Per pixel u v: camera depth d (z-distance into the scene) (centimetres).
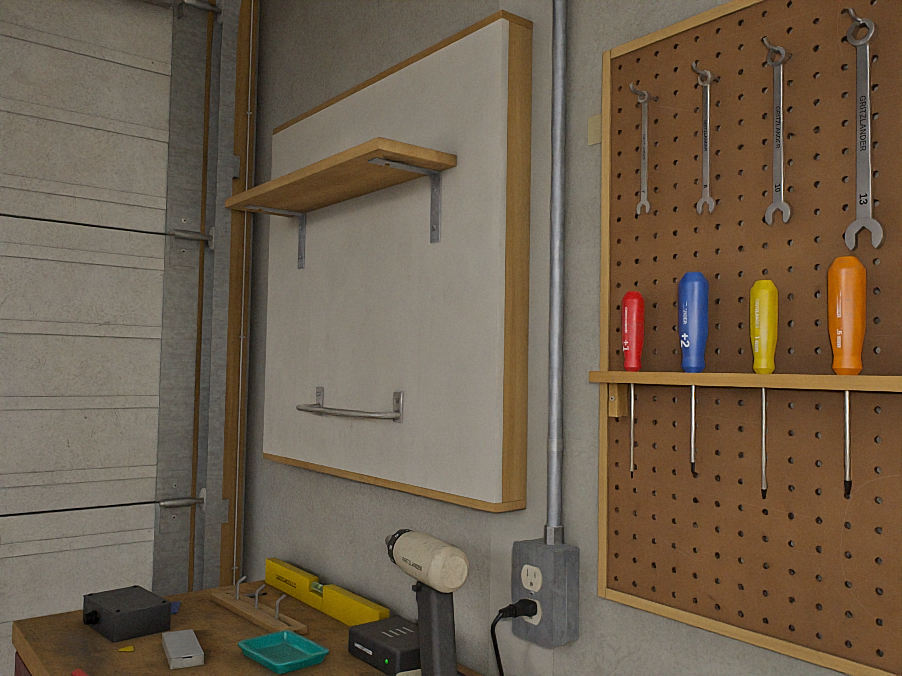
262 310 168.4
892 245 65.7
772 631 72.4
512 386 100.9
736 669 77.7
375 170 110.5
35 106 141.5
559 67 98.4
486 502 99.6
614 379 82.1
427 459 109.9
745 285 76.2
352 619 125.0
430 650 90.7
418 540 95.2
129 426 150.4
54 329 142.4
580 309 96.2
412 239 115.2
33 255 140.6
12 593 137.3
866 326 67.0
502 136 101.1
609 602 90.6
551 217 98.0
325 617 129.9
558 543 95.3
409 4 129.0
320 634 121.6
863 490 66.6
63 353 143.5
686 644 82.3
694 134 81.7
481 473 100.7
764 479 70.8
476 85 105.1
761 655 75.7
